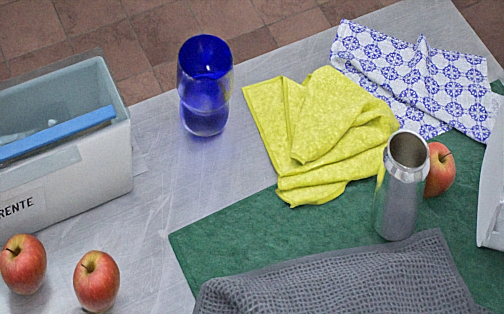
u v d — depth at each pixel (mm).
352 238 1271
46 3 2878
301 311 1171
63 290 1199
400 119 1406
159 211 1281
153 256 1238
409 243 1265
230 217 1278
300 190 1307
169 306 1196
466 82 1455
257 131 1377
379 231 1263
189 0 2930
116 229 1259
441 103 1425
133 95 2682
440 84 1449
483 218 1260
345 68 1464
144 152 1340
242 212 1284
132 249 1242
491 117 1415
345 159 1337
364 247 1261
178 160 1335
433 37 1521
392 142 1236
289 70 1455
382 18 1539
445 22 1544
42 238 1242
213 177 1322
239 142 1363
